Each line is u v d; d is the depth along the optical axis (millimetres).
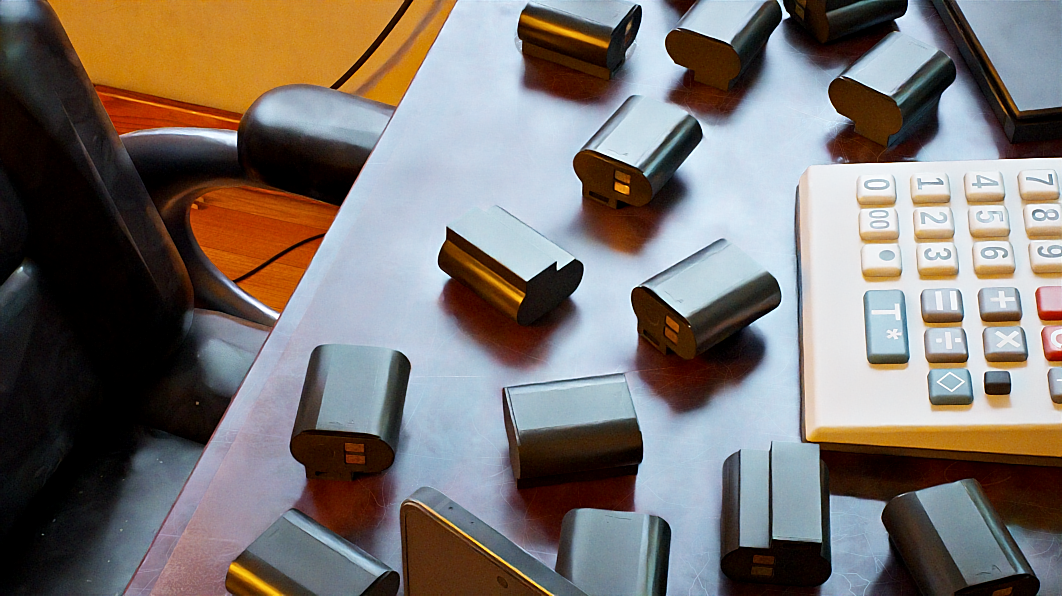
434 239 1010
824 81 1111
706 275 944
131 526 1212
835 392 906
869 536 872
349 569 813
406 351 952
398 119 1081
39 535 1218
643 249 1007
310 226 2142
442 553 718
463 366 945
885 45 1082
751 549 835
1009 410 886
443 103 1092
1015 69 1086
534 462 869
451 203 1031
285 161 1244
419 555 731
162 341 1281
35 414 1185
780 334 964
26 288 1191
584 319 969
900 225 984
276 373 940
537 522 875
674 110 1036
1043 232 965
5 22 1160
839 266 967
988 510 843
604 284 988
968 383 895
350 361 900
